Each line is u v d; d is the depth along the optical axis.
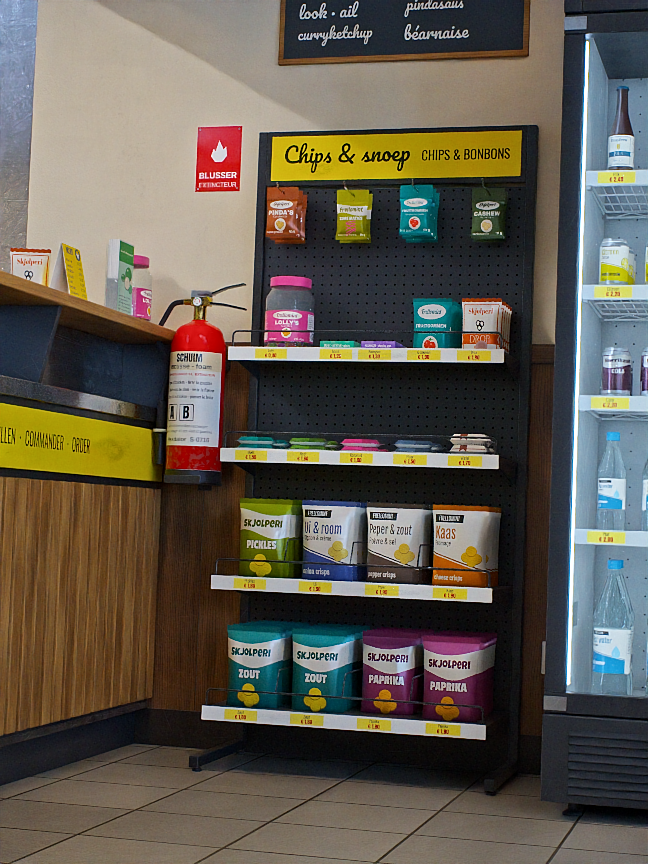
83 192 4.656
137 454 4.354
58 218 4.671
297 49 4.499
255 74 4.542
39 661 3.795
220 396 4.388
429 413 4.313
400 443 4.055
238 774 4.036
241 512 4.193
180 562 4.510
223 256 4.533
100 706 4.164
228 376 4.507
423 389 4.321
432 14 4.404
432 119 4.401
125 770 4.032
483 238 4.262
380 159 4.379
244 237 4.520
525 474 4.226
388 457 4.029
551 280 4.290
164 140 4.600
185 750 4.415
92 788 3.750
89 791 3.708
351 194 4.306
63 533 3.907
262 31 4.544
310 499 4.384
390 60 4.429
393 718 3.966
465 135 4.322
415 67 4.422
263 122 4.527
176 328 4.556
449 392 4.303
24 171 4.708
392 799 3.755
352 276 4.392
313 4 4.495
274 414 4.425
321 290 4.412
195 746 4.462
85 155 4.661
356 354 4.097
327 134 4.423
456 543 4.016
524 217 4.279
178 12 4.613
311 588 4.028
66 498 3.920
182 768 4.098
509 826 3.471
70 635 3.959
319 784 3.930
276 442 4.171
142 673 4.418
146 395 4.531
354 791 3.847
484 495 4.261
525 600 4.256
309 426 4.397
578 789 3.546
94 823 3.328
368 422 4.355
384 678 4.048
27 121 4.715
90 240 4.641
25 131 4.715
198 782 3.891
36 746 3.913
